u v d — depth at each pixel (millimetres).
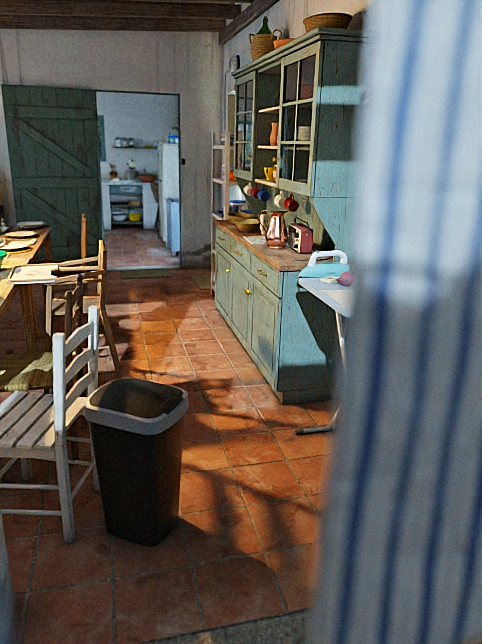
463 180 410
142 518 1985
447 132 387
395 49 348
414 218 392
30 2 4641
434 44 359
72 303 2307
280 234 3293
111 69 5673
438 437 479
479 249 438
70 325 2327
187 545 2053
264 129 3795
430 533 516
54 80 5573
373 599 512
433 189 395
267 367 3269
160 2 4895
